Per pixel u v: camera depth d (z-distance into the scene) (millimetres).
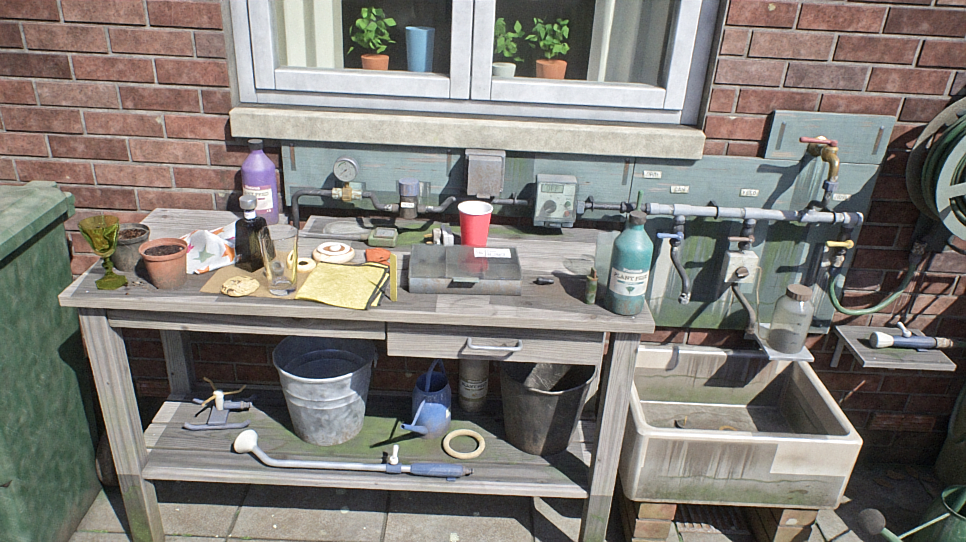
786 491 1936
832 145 1888
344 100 2012
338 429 1988
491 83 1975
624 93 1982
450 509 2227
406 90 1985
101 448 2144
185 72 1921
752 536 2185
